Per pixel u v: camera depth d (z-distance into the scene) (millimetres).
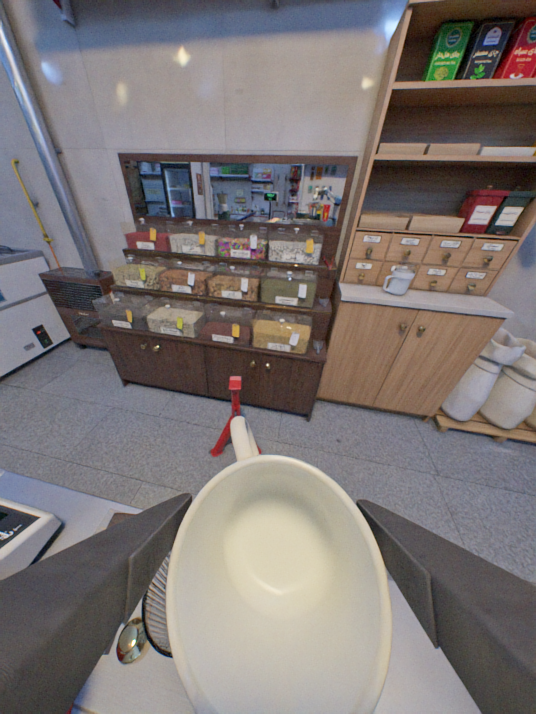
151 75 1220
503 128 1060
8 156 1608
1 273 1679
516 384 1385
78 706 223
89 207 1691
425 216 1204
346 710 71
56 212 1767
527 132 1052
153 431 1485
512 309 1484
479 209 1106
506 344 1334
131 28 1139
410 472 1318
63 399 1682
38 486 387
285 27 1038
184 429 1505
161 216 1604
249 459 108
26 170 1636
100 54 1216
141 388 1804
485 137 1087
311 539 154
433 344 1271
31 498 372
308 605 133
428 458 1394
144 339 1473
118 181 1549
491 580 59
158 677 238
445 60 912
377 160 1073
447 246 1170
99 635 57
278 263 1426
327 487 101
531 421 1494
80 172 1568
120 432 1470
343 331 1341
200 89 1211
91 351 2191
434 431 1560
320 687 83
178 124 1312
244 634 110
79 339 2106
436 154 1010
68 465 1284
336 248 1486
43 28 1206
